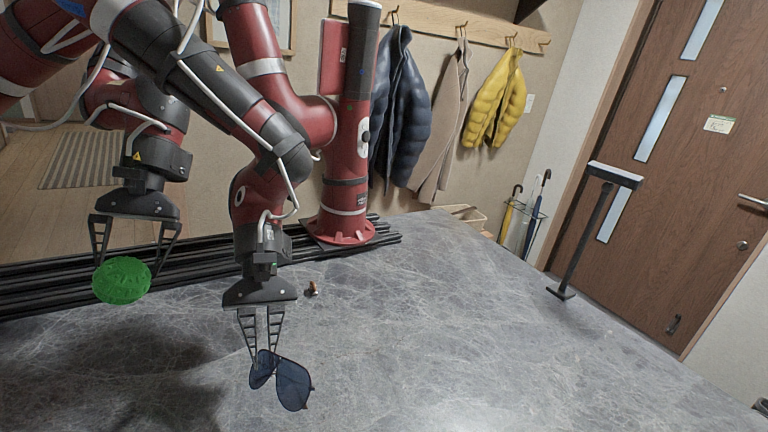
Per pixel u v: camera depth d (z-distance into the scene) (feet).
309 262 3.272
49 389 1.898
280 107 2.611
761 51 5.733
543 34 7.185
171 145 2.015
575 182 8.171
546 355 2.654
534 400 2.282
